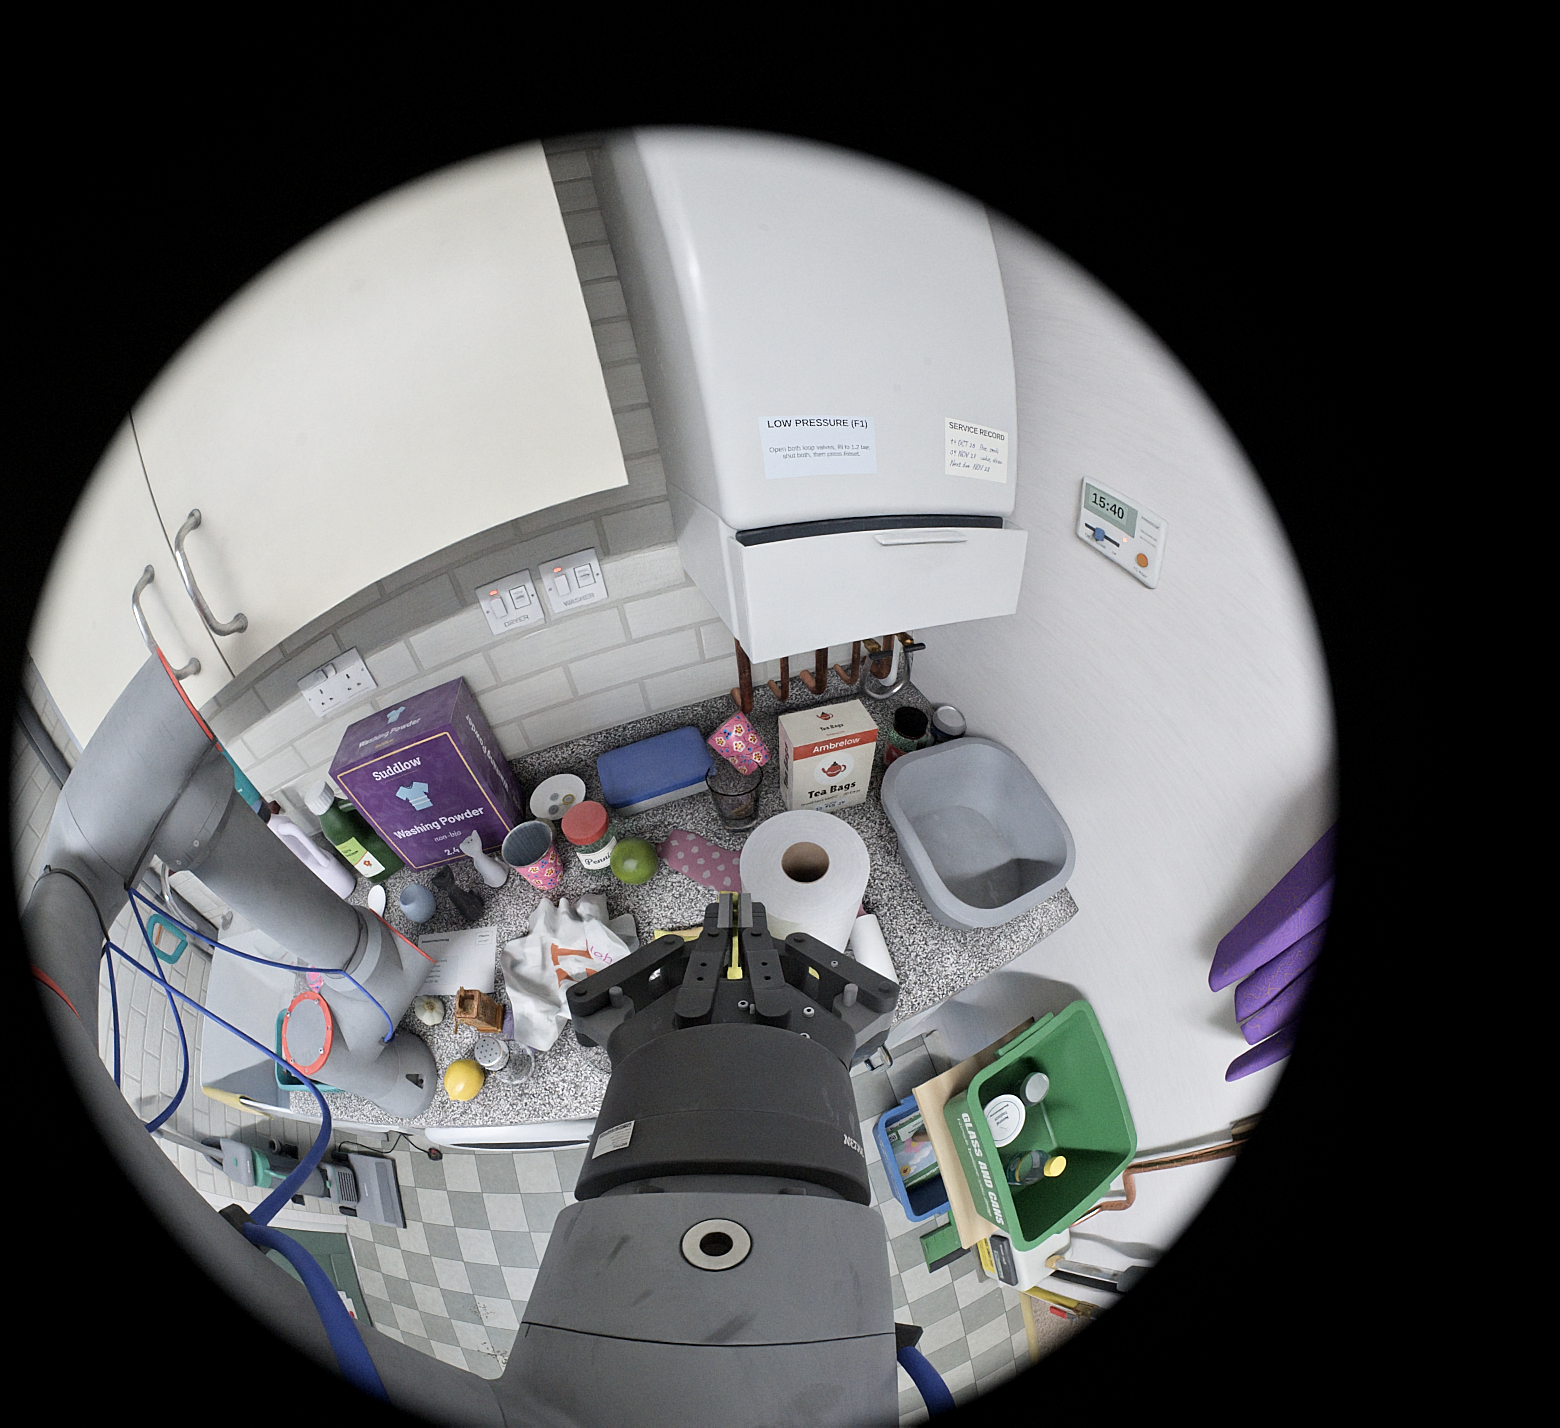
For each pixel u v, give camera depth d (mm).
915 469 345
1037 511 394
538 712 802
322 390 160
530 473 280
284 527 229
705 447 343
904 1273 676
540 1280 51
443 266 117
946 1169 527
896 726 694
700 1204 60
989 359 230
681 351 275
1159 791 333
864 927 567
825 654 745
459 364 194
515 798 821
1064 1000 564
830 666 874
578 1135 748
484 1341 588
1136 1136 273
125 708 132
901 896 626
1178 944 296
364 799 659
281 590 266
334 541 261
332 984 412
